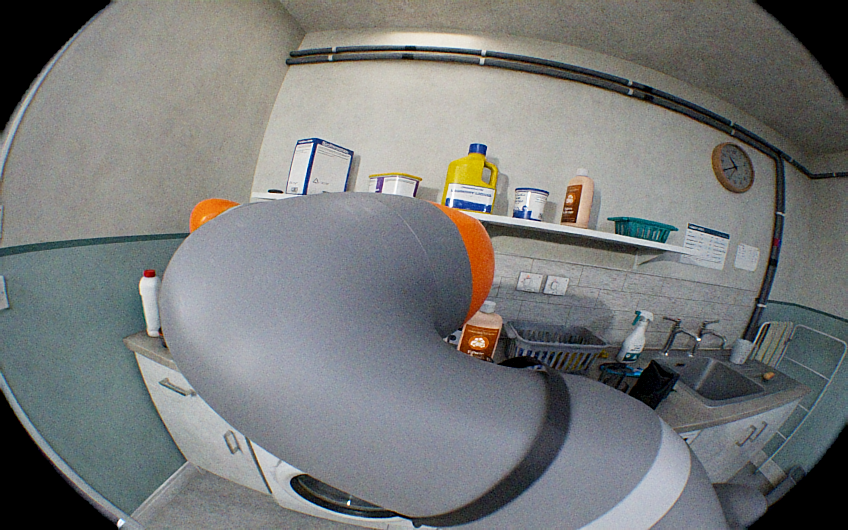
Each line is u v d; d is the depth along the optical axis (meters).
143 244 0.604
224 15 0.465
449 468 0.067
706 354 0.958
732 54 0.465
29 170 0.181
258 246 0.098
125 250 0.542
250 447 0.593
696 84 0.814
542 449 0.071
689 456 0.077
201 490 0.597
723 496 0.074
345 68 0.950
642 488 0.061
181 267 0.088
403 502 0.067
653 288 1.013
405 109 0.973
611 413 0.093
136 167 0.510
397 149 1.002
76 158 0.313
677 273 1.004
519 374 0.110
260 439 0.072
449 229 0.153
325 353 0.080
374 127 0.992
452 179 0.853
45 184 0.246
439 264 0.138
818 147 0.616
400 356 0.089
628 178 0.959
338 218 0.120
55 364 0.279
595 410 0.093
